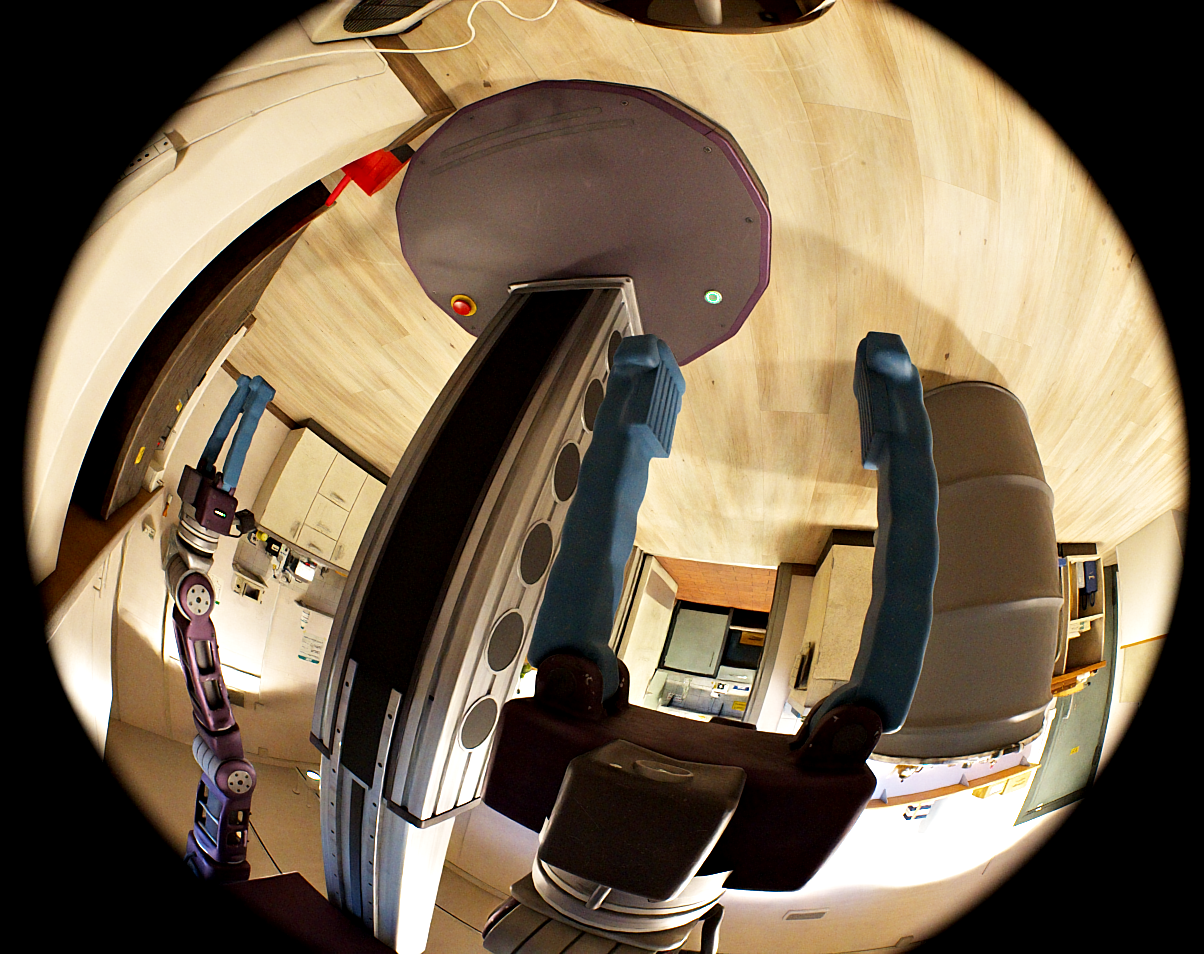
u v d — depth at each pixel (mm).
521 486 299
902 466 77
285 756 1524
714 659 3458
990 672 271
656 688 3757
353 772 185
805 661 1248
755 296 387
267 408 1917
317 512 2033
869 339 89
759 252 327
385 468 2486
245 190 115
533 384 355
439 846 186
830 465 1052
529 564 317
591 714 83
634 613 2342
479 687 255
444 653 245
